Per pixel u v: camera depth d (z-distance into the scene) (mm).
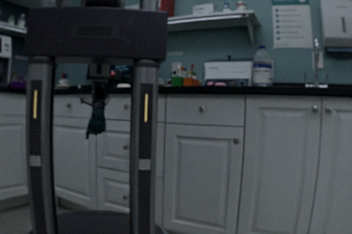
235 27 1934
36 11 783
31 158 777
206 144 1370
